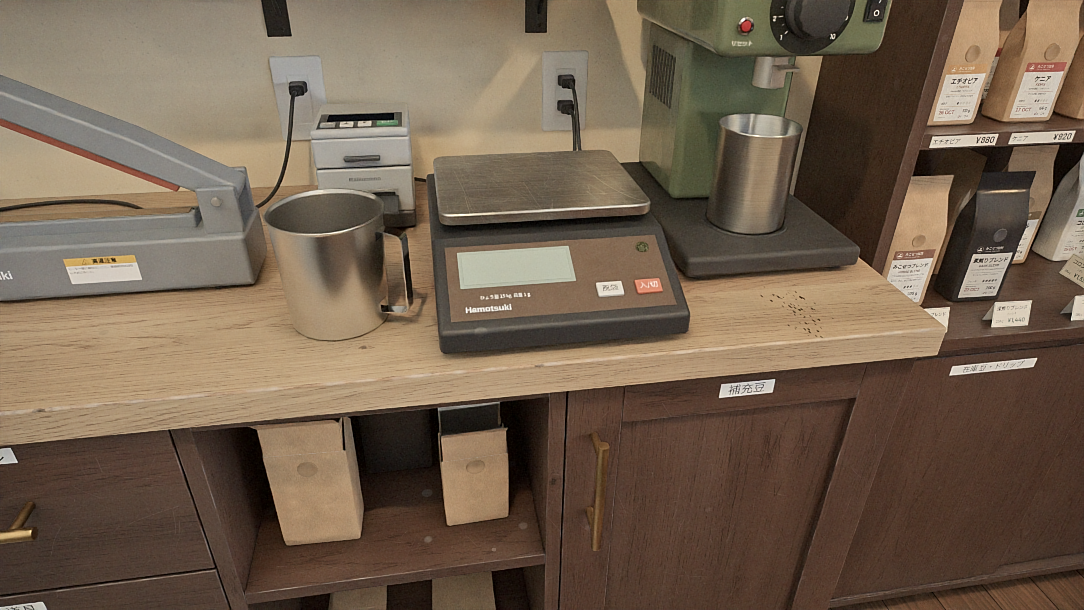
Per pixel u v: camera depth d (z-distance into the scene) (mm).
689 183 921
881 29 719
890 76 947
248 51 959
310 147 1039
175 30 930
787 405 780
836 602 1372
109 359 660
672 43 879
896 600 1476
